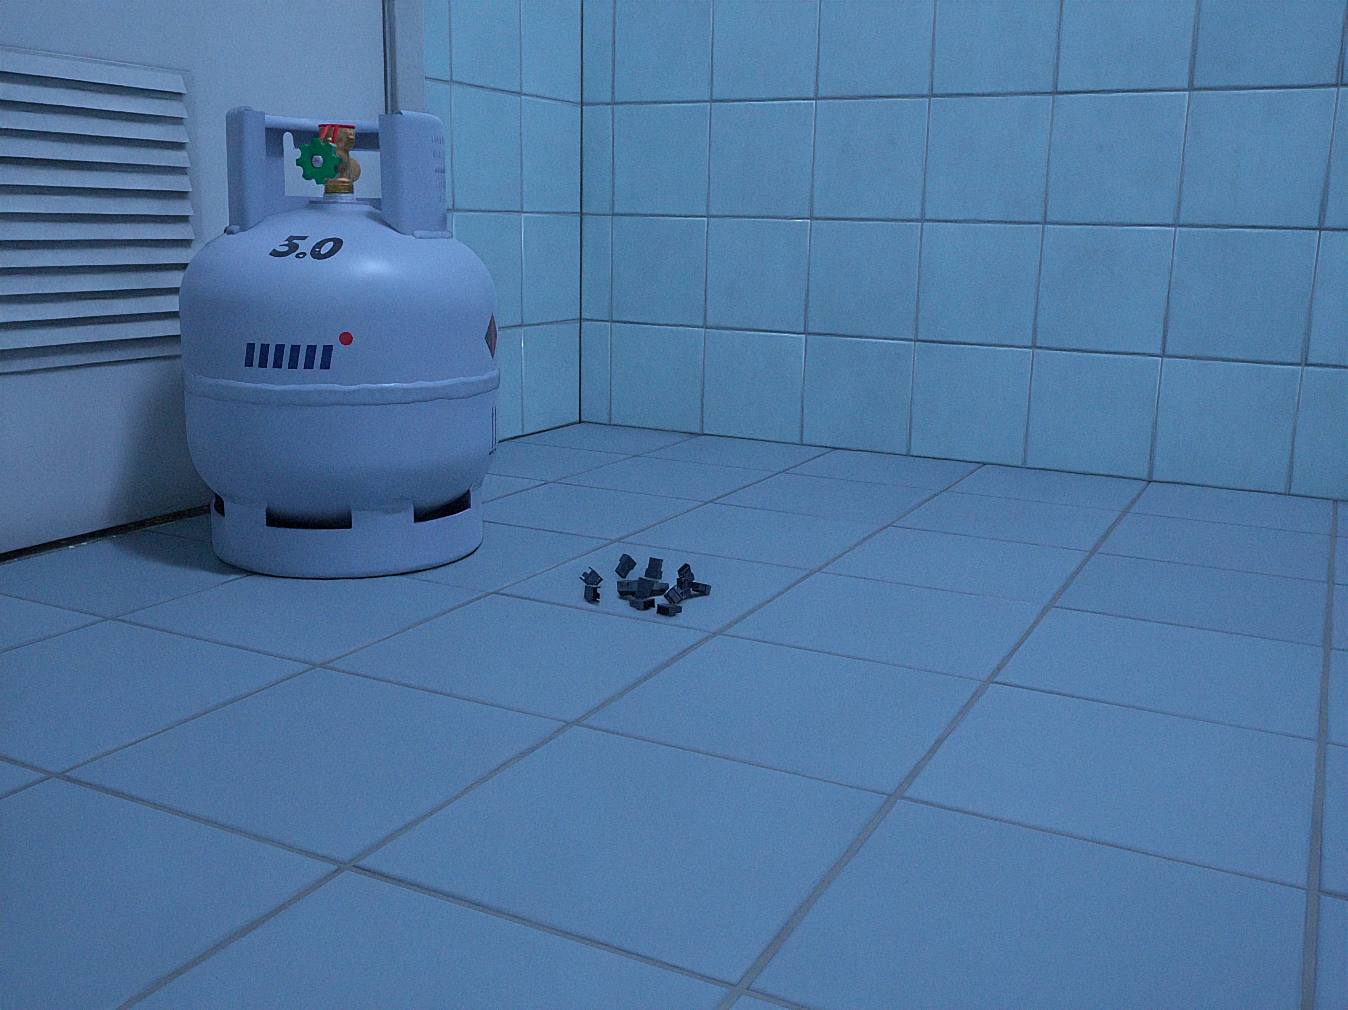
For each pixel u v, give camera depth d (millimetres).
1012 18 1519
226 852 604
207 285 1016
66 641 893
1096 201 1513
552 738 748
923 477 1540
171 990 497
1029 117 1531
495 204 1648
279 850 607
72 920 544
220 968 512
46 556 1110
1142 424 1535
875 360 1673
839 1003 498
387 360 1014
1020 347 1586
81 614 952
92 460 1152
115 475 1176
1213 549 1221
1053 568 1140
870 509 1360
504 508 1329
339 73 1371
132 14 1135
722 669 866
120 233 1142
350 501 1038
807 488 1461
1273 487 1482
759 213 1709
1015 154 1546
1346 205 1396
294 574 1053
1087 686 848
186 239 1213
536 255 1745
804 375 1724
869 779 699
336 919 549
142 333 1175
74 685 810
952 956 531
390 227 1053
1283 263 1435
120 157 1133
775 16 1650
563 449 1674
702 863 603
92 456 1152
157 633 914
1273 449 1474
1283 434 1467
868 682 847
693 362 1794
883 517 1325
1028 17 1510
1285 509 1404
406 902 564
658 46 1732
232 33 1236
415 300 1018
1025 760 728
